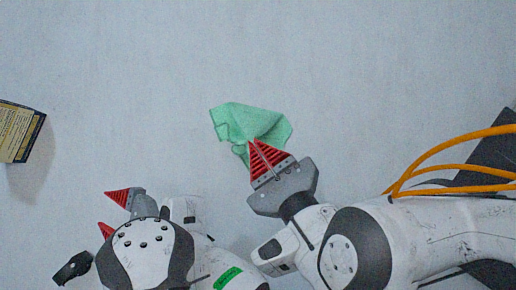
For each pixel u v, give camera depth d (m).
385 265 0.384
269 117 0.751
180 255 0.408
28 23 0.820
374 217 0.399
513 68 0.820
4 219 0.803
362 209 0.410
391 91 0.817
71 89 0.815
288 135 0.803
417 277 0.406
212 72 0.818
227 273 0.489
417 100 0.817
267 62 0.819
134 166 0.809
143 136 0.811
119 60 0.818
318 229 0.502
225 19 0.822
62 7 0.822
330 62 0.819
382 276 0.387
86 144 0.810
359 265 0.391
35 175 0.807
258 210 0.586
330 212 0.521
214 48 0.820
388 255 0.383
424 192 0.387
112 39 0.819
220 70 0.818
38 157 0.809
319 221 0.508
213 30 0.821
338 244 0.417
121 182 0.807
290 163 0.605
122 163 0.809
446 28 0.823
